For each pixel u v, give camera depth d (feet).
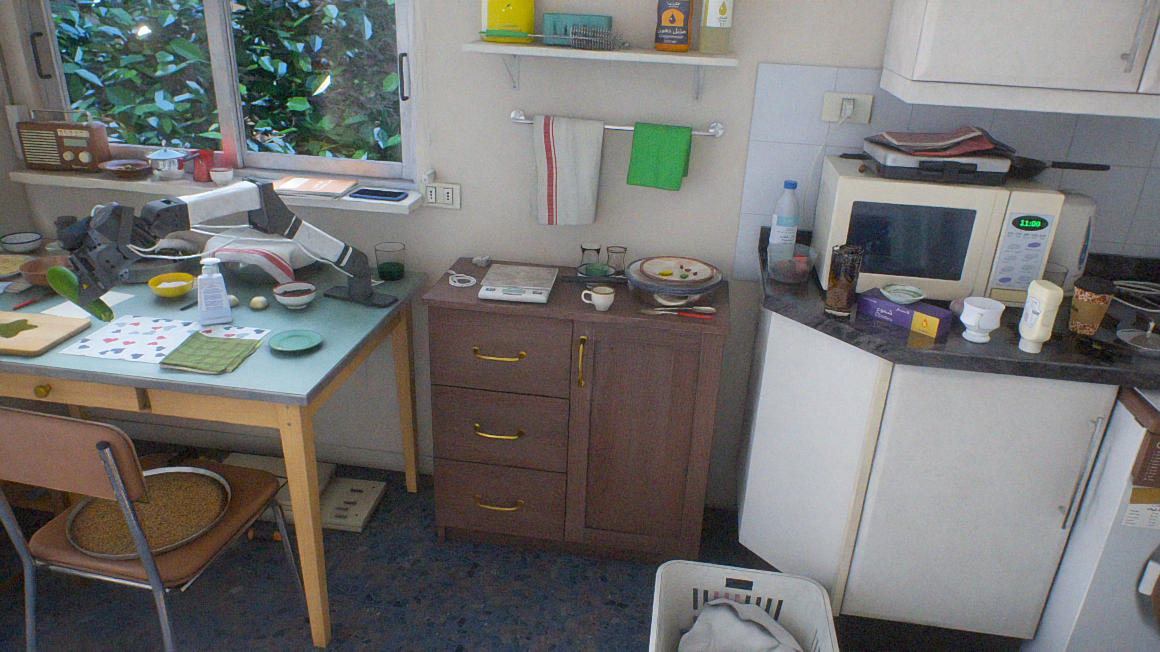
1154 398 5.325
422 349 8.445
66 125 7.791
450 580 7.466
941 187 5.934
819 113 6.938
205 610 6.990
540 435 7.270
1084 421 5.605
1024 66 5.537
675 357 6.806
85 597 7.071
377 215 7.932
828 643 5.858
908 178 6.041
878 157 6.162
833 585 6.531
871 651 6.844
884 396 5.751
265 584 7.315
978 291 6.191
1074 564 5.913
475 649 6.714
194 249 8.043
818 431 6.366
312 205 7.518
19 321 6.336
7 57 7.857
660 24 6.637
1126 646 5.849
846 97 6.830
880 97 6.818
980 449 5.801
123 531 5.547
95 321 6.527
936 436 5.812
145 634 6.712
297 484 6.033
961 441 5.798
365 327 6.646
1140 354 5.576
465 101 7.370
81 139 7.821
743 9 6.732
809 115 6.957
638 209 7.525
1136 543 5.518
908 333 5.746
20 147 8.051
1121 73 5.468
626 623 7.060
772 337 6.535
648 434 7.133
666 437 7.118
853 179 6.009
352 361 6.764
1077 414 5.593
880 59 6.727
